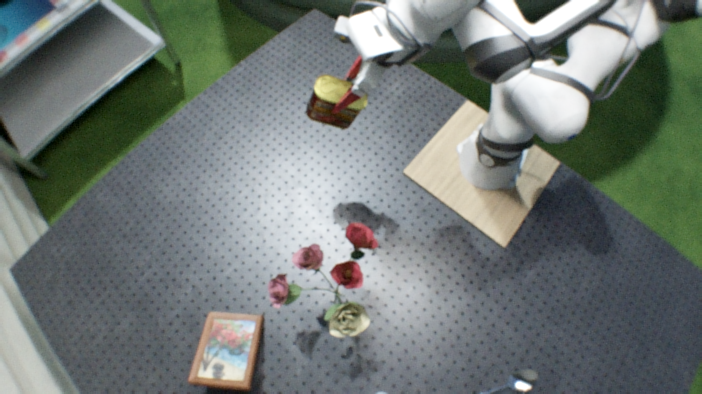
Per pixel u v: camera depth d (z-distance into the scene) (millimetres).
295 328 815
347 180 976
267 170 988
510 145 782
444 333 811
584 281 859
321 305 838
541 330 810
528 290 858
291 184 970
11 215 1390
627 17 559
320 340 804
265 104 1085
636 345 786
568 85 602
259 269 873
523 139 770
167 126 1053
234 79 1129
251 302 839
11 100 1810
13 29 1392
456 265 879
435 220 929
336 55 1172
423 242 904
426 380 768
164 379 758
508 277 866
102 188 963
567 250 894
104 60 1914
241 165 995
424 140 1037
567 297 842
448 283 861
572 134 625
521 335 807
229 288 852
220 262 879
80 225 914
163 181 973
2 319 870
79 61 1921
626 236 909
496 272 871
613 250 892
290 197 954
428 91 1109
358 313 632
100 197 951
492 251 902
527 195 950
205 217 929
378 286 858
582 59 596
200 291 847
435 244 902
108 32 2023
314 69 1145
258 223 923
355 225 701
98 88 1821
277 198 953
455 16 440
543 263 880
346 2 1869
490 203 940
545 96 620
